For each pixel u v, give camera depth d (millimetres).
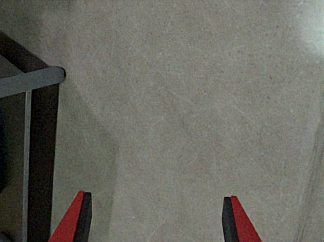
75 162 2228
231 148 1583
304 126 1381
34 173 2519
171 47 1660
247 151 1541
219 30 1507
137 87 1823
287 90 1392
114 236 2154
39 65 2248
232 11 1457
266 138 1480
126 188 2012
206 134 1643
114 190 2072
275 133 1454
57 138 2286
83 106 2084
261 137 1492
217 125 1601
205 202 1720
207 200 1711
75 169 2241
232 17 1463
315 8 1275
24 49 2307
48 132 2329
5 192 2382
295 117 1394
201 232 1769
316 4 1271
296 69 1357
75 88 2094
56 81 2095
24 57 2324
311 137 1373
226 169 1618
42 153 2414
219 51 1526
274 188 1502
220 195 1663
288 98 1396
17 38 2329
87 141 2124
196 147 1688
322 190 1387
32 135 2441
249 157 1541
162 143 1801
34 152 2467
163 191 1859
